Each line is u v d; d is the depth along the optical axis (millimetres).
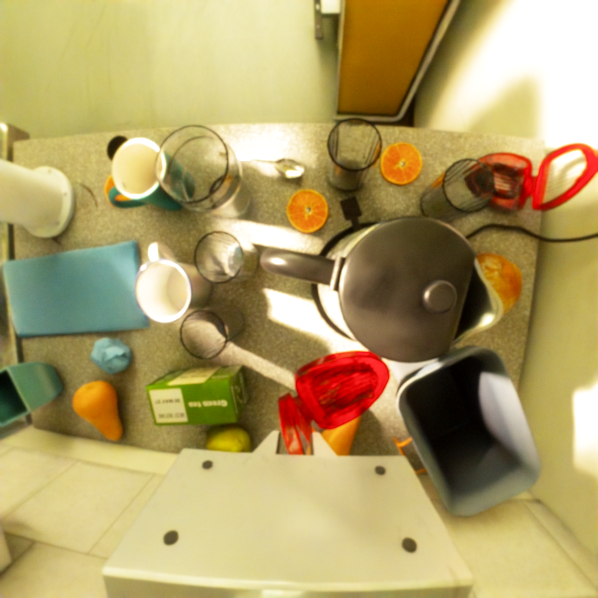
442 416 442
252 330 449
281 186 418
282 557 93
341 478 138
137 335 465
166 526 102
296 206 417
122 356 443
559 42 371
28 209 381
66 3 1229
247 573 87
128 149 340
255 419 468
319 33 1153
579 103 345
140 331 463
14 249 478
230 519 109
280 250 235
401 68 885
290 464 148
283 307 441
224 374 411
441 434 445
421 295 206
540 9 404
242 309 446
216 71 1233
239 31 1201
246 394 451
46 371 459
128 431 490
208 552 93
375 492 128
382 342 215
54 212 424
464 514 317
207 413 392
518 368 427
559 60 375
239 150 415
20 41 1269
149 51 1239
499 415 324
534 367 434
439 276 204
